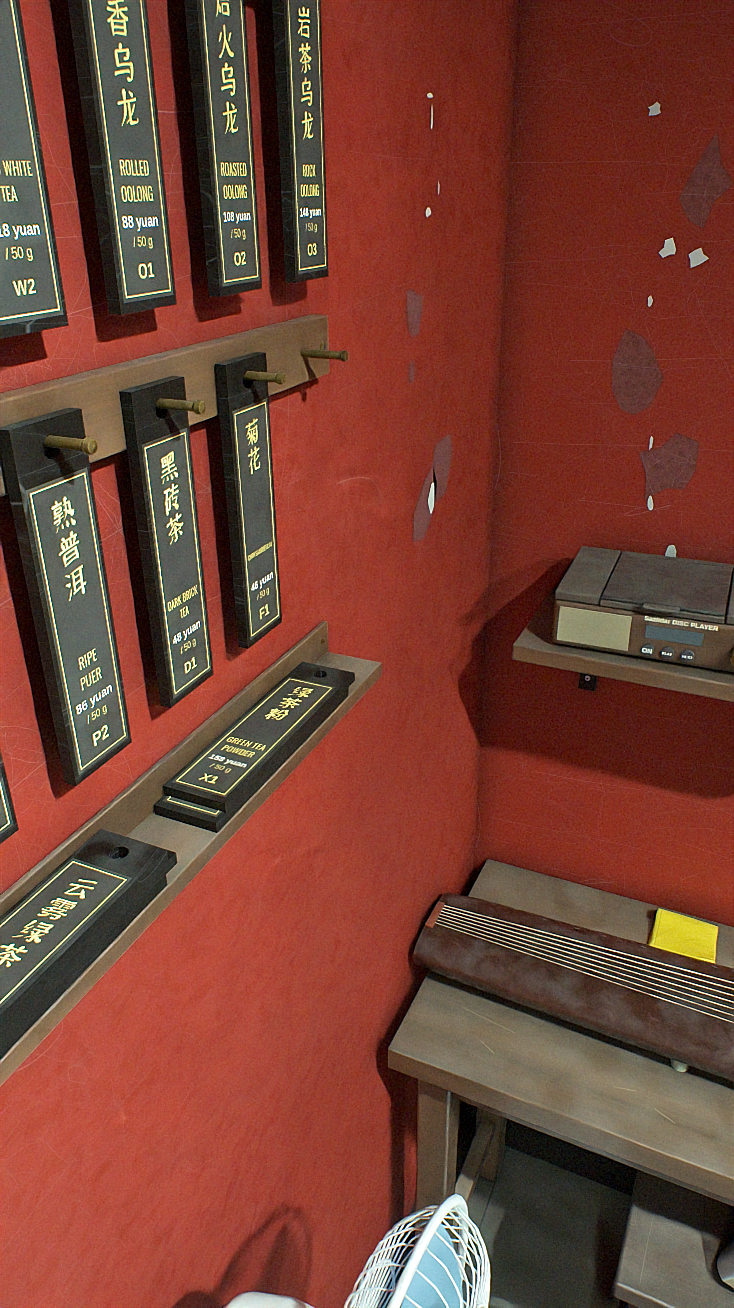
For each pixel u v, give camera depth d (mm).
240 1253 922
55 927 496
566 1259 1615
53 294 432
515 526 1252
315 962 964
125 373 505
